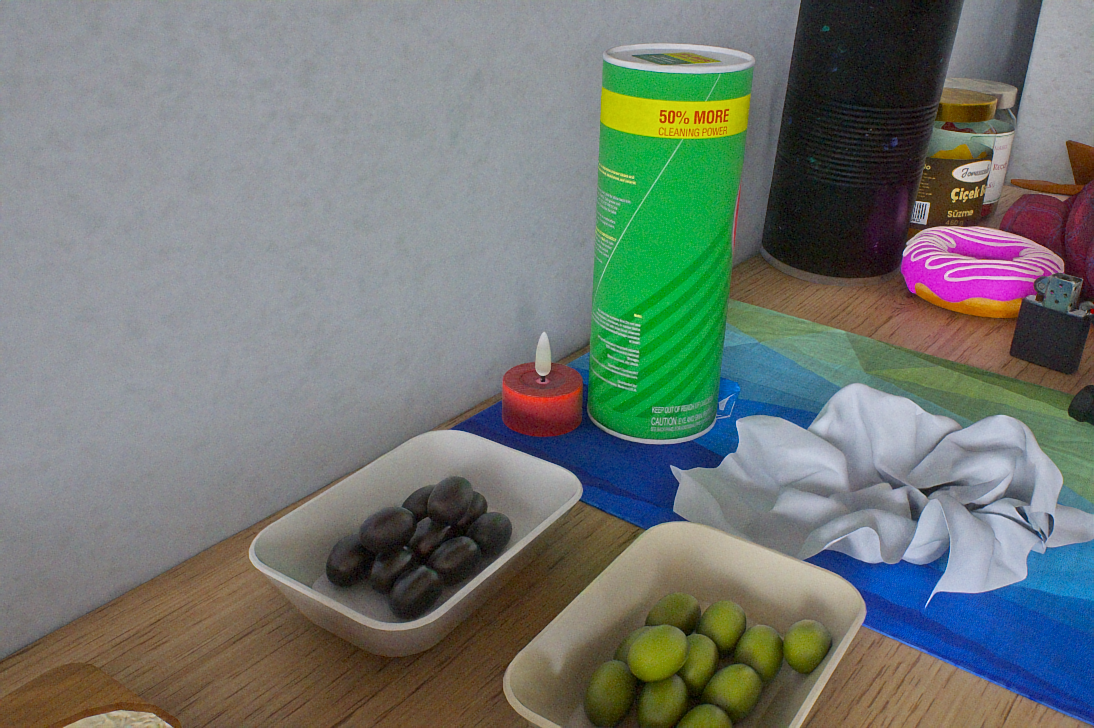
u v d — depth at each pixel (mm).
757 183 728
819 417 450
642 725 309
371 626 327
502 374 546
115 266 347
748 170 711
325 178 409
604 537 424
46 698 310
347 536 380
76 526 364
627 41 550
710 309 468
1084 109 984
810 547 386
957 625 376
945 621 378
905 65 621
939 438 451
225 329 391
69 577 368
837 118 645
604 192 458
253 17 362
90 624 368
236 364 400
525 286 539
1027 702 343
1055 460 487
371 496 411
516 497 424
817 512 411
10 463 337
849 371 572
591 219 571
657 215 443
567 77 517
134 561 388
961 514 375
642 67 419
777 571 365
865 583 398
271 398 420
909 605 386
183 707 332
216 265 380
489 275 512
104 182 335
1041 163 1024
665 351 470
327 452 456
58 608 368
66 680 317
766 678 329
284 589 352
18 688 314
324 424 449
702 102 421
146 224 352
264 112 377
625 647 332
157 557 397
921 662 360
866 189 661
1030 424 520
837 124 646
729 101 427
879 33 612
